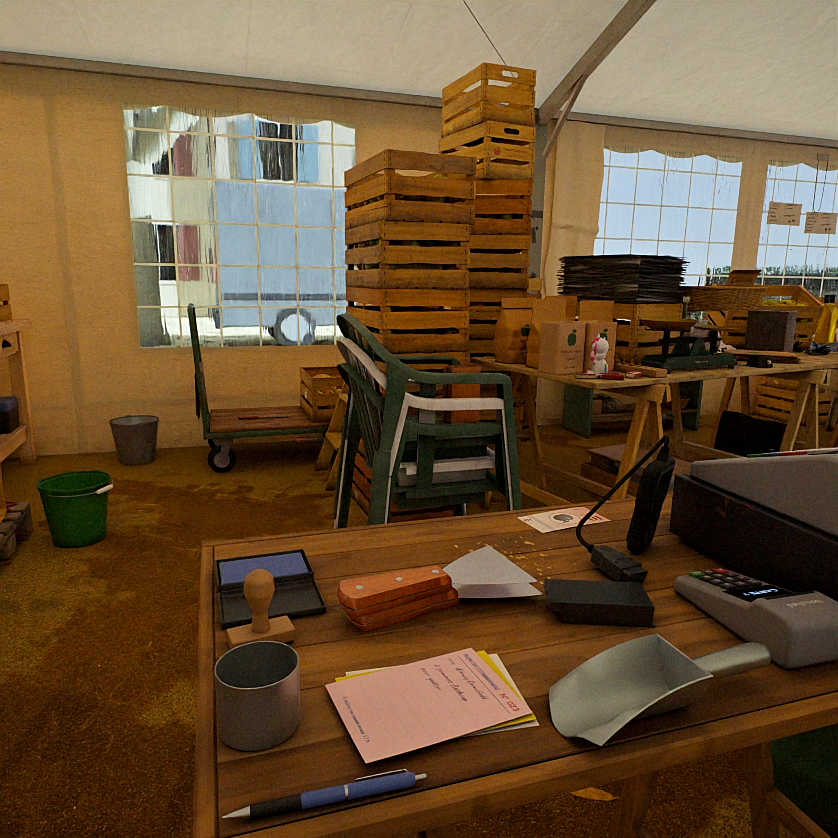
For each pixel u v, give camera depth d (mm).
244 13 3356
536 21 3620
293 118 4065
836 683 589
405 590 674
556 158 4620
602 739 492
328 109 4120
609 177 4831
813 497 703
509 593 725
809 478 706
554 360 2507
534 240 4680
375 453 2023
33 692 1747
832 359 3188
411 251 2645
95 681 1798
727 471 820
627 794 1126
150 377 4120
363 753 484
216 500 3267
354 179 2918
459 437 2174
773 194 5307
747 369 2766
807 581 706
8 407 3541
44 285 3833
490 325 3414
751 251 5358
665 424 5185
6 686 1770
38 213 3747
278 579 748
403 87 4141
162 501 3241
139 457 3842
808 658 604
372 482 2038
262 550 858
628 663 569
